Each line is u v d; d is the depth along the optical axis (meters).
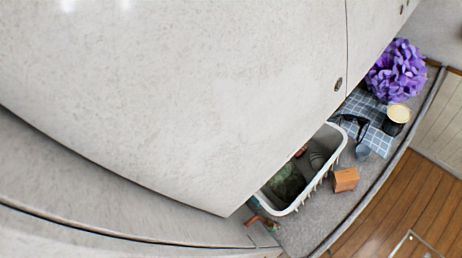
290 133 0.367
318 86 0.339
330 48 0.300
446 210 0.897
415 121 0.662
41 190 0.095
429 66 0.765
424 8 0.604
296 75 0.283
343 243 1.187
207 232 0.283
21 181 0.084
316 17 0.241
